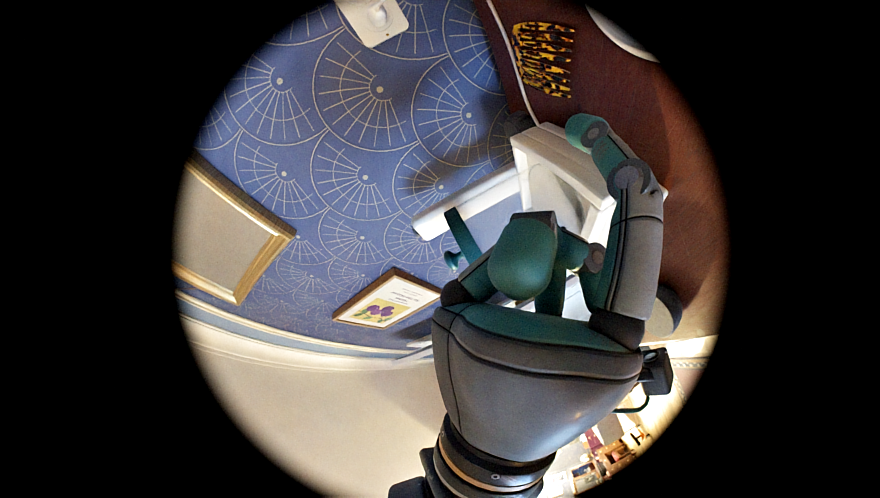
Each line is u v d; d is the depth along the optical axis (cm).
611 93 10.6
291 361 91.7
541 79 16.6
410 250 58.3
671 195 10.2
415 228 32.5
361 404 124.1
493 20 14.5
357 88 22.0
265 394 61.0
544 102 20.8
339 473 59.2
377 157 33.3
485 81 27.1
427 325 122.2
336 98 21.8
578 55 10.3
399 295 72.1
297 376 90.8
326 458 62.3
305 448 57.0
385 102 25.7
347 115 24.9
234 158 18.9
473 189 30.4
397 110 27.5
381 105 25.8
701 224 7.7
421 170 39.1
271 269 42.3
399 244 54.6
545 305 9.4
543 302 9.4
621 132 12.6
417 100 27.2
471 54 22.3
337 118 24.5
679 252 11.2
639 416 129.0
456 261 27.2
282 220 33.9
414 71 22.8
